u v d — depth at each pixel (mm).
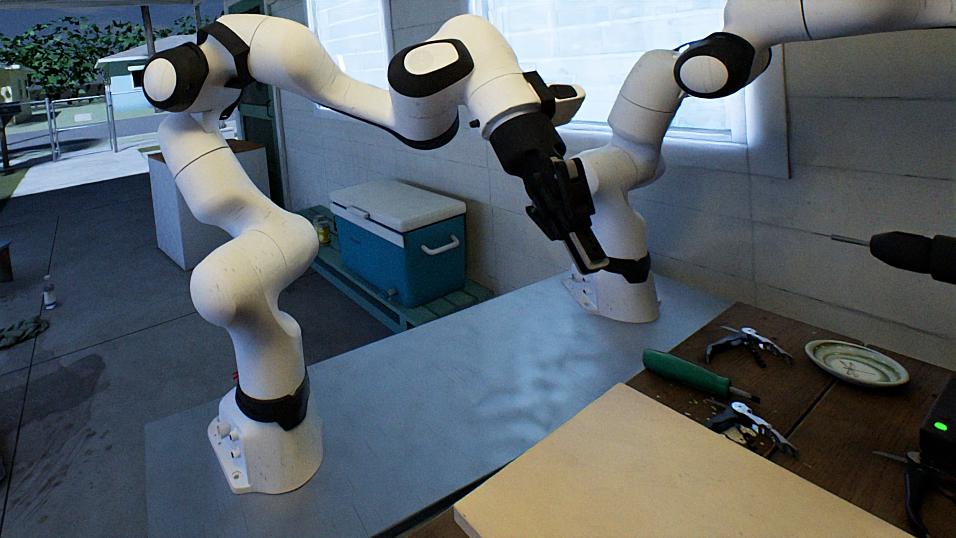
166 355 2269
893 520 437
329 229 2366
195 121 784
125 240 3987
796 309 1018
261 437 695
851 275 934
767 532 388
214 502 680
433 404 830
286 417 694
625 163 1000
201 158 747
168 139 769
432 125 637
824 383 615
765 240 1056
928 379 599
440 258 1737
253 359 692
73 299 2967
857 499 461
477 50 599
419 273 1692
